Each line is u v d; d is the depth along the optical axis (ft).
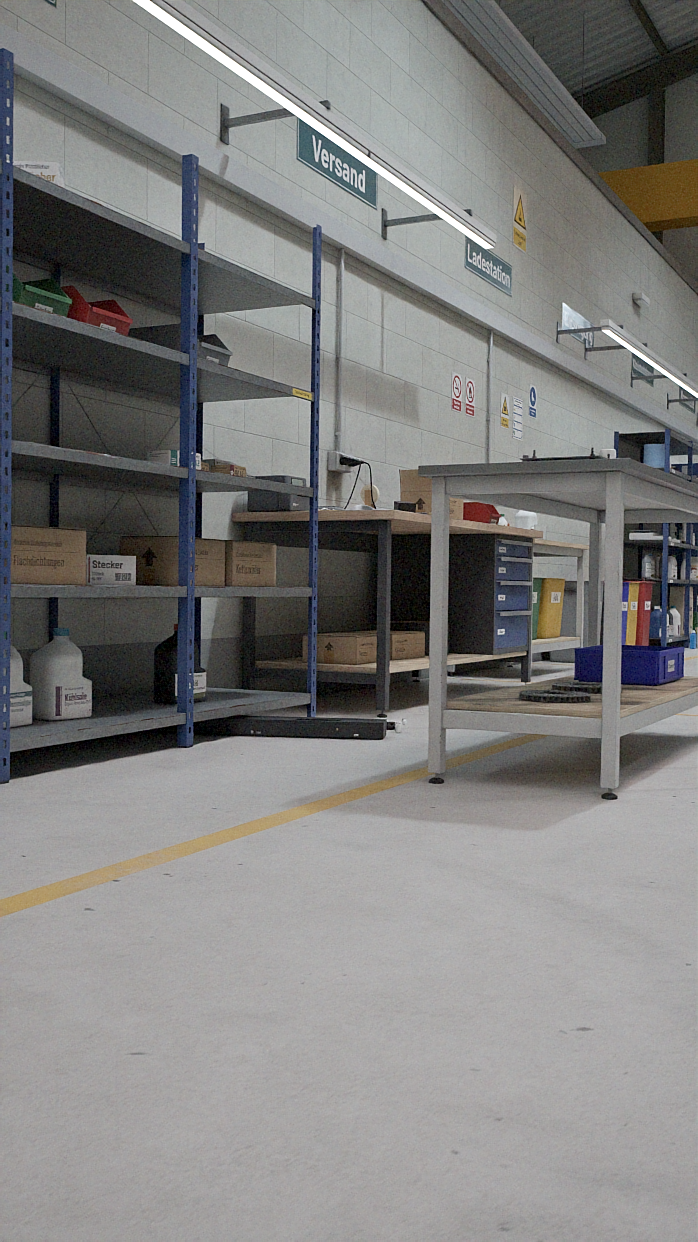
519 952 6.200
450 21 24.868
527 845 8.784
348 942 6.336
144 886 7.452
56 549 12.432
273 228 19.011
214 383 15.493
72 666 12.904
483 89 26.755
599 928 6.658
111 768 12.178
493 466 11.070
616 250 36.695
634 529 39.394
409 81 23.336
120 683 15.864
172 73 16.569
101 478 15.064
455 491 11.374
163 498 16.612
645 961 6.077
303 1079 4.571
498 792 11.046
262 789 11.043
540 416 30.733
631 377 38.516
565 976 5.826
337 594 21.199
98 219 12.689
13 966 5.869
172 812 9.876
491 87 27.182
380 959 6.054
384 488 22.774
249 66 15.157
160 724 13.310
